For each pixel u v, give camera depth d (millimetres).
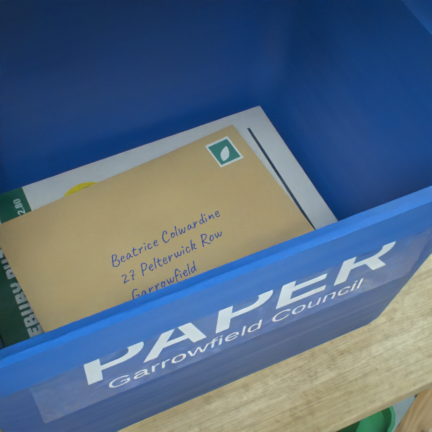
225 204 650
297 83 672
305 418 581
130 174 665
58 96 626
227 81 696
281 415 582
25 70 594
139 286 604
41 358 340
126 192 654
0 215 642
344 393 593
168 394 542
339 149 638
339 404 588
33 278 605
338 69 608
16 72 592
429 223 408
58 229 631
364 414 590
